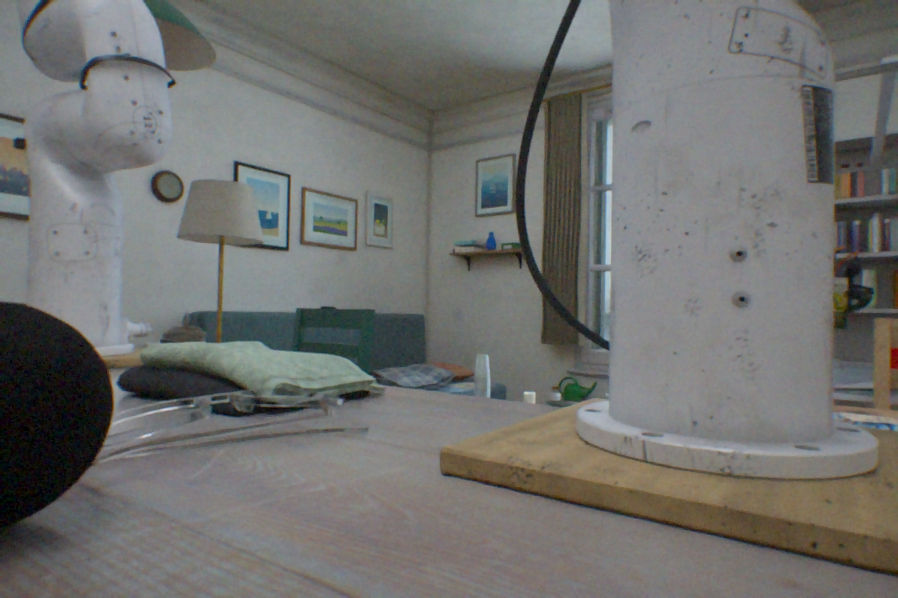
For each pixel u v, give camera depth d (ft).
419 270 15.411
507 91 13.714
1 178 7.922
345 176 13.211
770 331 0.712
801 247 0.720
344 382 1.387
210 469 0.788
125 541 0.542
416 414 1.238
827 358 0.746
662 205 0.771
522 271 13.837
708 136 0.736
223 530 0.573
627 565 0.511
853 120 9.863
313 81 12.384
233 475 0.762
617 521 0.619
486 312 14.450
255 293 11.274
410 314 14.142
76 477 0.572
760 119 0.718
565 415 1.055
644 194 0.795
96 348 2.073
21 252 8.149
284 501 0.663
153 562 0.499
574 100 12.582
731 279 0.721
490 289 14.395
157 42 2.103
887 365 4.778
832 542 0.523
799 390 0.716
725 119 0.728
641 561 0.519
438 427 1.104
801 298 0.719
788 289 0.715
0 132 7.910
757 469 0.662
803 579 0.490
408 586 0.464
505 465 0.725
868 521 0.530
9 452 0.493
